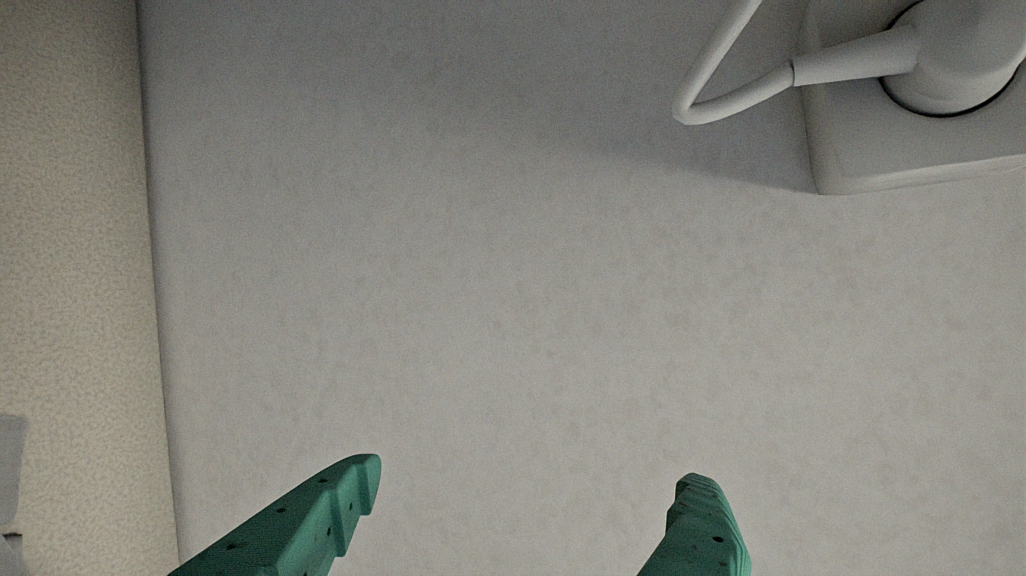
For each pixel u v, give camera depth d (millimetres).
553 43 249
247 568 74
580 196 245
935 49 148
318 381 298
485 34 261
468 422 266
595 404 244
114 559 294
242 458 319
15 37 274
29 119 277
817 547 213
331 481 97
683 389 231
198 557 77
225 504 324
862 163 171
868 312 206
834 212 210
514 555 258
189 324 333
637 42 236
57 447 275
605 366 242
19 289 266
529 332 255
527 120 254
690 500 90
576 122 246
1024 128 156
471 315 265
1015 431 190
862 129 171
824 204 211
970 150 161
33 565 258
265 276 311
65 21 298
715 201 225
